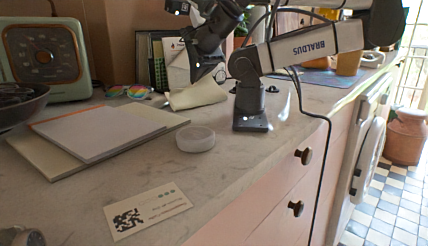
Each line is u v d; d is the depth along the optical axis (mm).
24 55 542
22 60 544
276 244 591
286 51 480
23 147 388
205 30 499
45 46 554
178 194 294
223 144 418
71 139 394
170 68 715
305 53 479
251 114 525
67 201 284
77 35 577
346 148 991
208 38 504
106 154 361
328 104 626
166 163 361
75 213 266
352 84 822
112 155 376
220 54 561
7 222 254
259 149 402
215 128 480
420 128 1912
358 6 439
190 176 331
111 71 754
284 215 585
